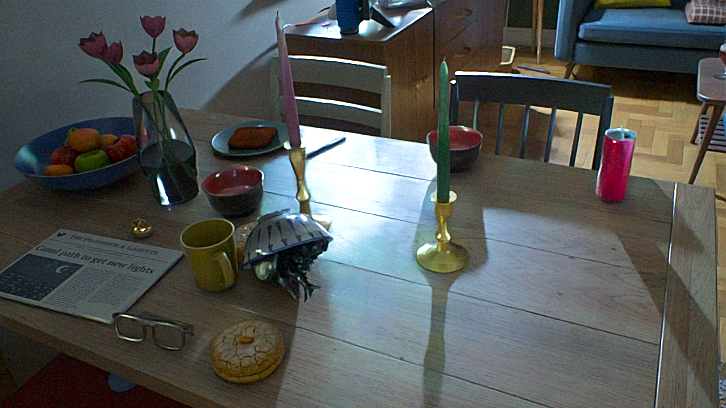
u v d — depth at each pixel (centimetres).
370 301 90.0
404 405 72.9
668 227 101.8
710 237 98.5
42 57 135.1
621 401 71.4
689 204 107.5
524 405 71.7
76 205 121.7
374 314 87.5
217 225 95.1
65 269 100.7
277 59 168.0
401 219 109.3
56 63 138.5
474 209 110.7
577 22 337.0
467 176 121.8
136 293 93.9
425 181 121.1
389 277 94.8
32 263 102.9
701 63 265.1
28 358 146.2
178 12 169.9
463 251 98.5
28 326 90.4
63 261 102.8
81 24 142.5
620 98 343.3
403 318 86.3
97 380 118.8
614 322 82.9
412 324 85.1
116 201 122.0
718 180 257.4
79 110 146.4
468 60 284.6
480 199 113.7
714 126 238.9
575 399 72.0
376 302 89.8
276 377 78.1
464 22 268.2
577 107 137.9
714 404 70.1
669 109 325.6
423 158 130.0
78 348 86.1
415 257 98.9
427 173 124.0
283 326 86.5
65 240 108.7
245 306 90.9
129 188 126.6
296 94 222.0
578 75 380.4
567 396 72.5
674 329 81.0
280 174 127.8
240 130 143.7
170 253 102.9
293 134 98.6
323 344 82.8
